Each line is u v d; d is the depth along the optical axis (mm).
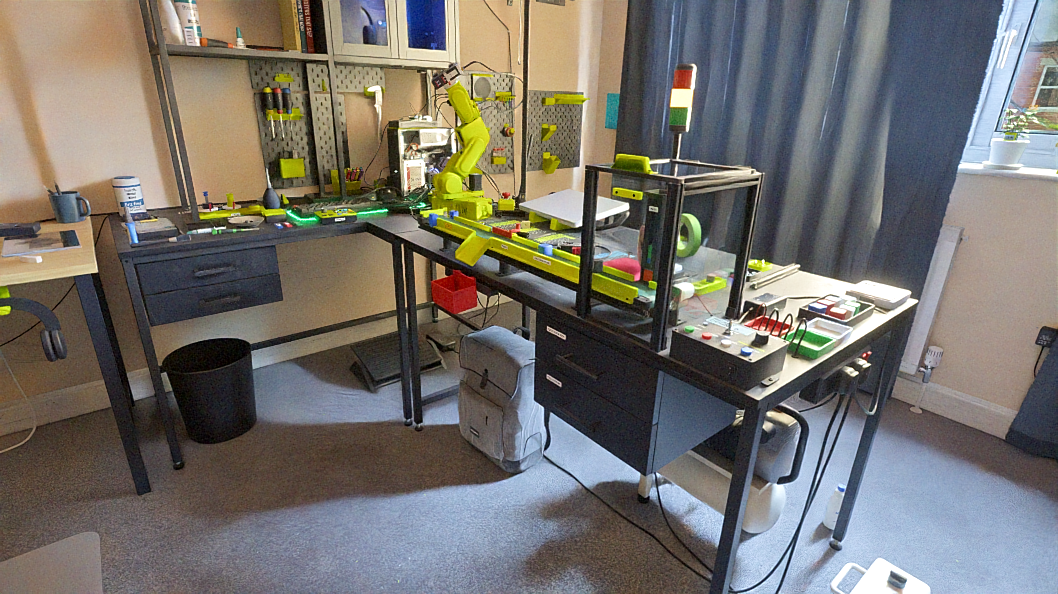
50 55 1700
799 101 2180
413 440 1908
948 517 1604
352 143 2381
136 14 1801
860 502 1657
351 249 2521
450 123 2657
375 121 2418
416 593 1322
